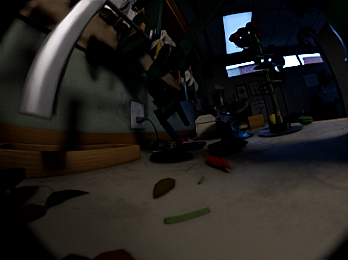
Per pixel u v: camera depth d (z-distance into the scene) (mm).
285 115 1901
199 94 936
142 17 336
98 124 270
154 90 271
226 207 51
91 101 257
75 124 195
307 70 1763
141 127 457
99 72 292
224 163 120
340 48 296
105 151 150
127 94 417
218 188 80
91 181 79
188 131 994
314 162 55
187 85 766
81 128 211
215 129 593
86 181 75
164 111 270
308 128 190
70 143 164
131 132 401
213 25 1630
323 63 1525
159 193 77
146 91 547
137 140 411
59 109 154
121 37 360
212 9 159
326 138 83
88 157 115
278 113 294
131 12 222
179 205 60
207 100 2594
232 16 1405
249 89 2311
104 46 296
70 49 67
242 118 1040
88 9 75
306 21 1054
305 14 911
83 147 178
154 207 57
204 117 627
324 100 1473
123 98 393
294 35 1562
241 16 1384
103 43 291
